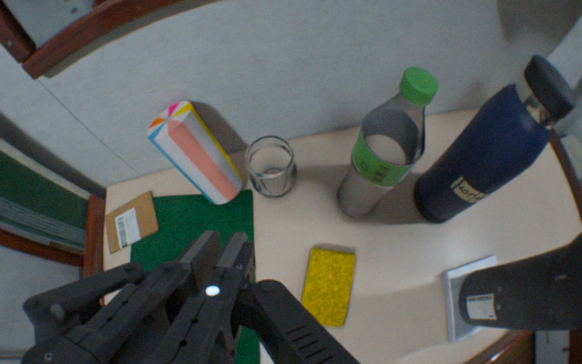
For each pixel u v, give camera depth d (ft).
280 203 1.216
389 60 0.897
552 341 1.349
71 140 0.964
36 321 0.172
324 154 1.296
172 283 0.275
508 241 0.888
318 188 1.220
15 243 2.477
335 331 0.920
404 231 1.056
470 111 1.283
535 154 0.395
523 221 0.901
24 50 0.436
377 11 0.668
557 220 0.804
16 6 0.309
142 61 0.726
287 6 0.645
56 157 1.033
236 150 1.376
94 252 1.158
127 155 1.199
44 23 0.419
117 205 1.354
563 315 0.202
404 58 0.885
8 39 0.366
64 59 0.590
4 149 0.664
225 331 0.219
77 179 1.276
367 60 0.894
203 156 0.957
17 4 0.306
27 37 0.422
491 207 0.996
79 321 0.224
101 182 1.377
